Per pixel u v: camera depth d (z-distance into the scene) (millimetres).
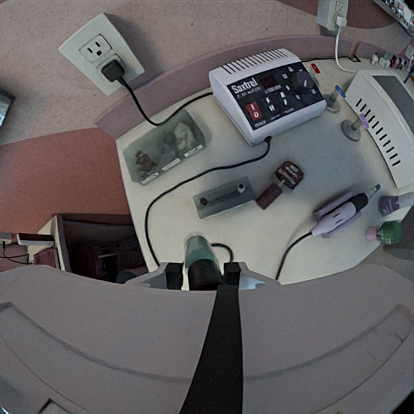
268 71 167
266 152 213
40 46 74
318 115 193
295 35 166
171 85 238
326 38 148
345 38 129
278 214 201
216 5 120
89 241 938
